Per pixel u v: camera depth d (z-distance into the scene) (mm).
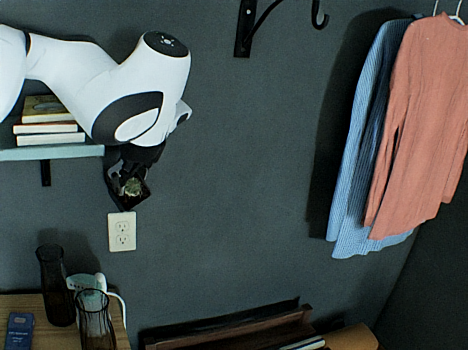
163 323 1082
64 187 784
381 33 797
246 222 1038
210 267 1056
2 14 574
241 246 1069
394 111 804
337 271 1327
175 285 1033
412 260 1502
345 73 965
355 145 913
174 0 714
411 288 1497
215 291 1107
